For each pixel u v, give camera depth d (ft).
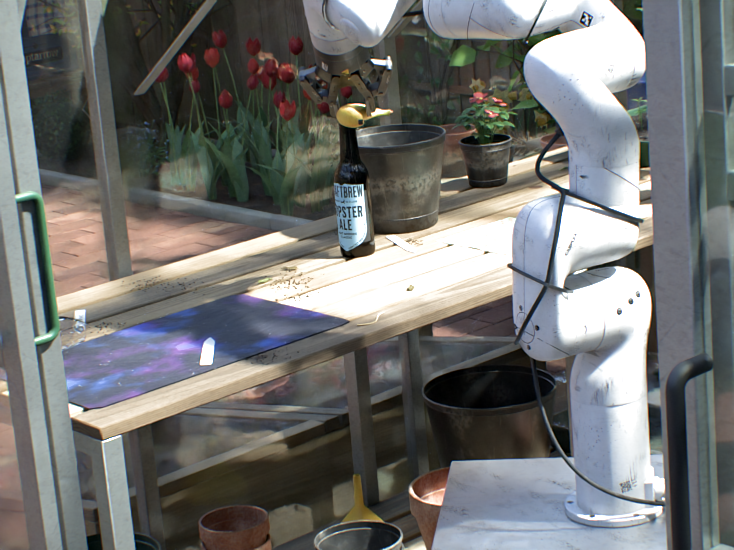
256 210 22.143
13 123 7.001
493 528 8.269
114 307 9.695
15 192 7.080
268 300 9.561
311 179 21.900
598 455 8.154
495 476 8.824
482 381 11.684
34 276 7.154
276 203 22.502
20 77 6.993
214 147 23.101
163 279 10.120
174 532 11.289
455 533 8.252
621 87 8.005
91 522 10.932
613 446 8.127
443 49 22.333
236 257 10.419
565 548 8.014
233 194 23.090
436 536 8.239
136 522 11.096
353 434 11.435
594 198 7.837
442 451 11.262
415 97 23.213
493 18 7.980
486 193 11.315
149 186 23.969
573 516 8.269
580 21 8.129
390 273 9.869
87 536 9.933
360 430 11.379
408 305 9.311
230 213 22.268
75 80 27.421
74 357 8.939
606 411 8.089
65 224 22.843
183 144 23.775
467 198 11.238
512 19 7.940
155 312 9.552
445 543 8.162
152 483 10.695
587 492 8.239
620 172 7.801
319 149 21.775
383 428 12.280
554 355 7.923
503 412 10.964
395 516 11.336
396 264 10.020
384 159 10.430
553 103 7.751
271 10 24.779
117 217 10.286
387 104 11.455
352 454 11.487
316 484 11.971
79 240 22.063
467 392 11.673
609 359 8.070
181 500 11.289
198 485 11.357
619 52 7.902
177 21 24.832
